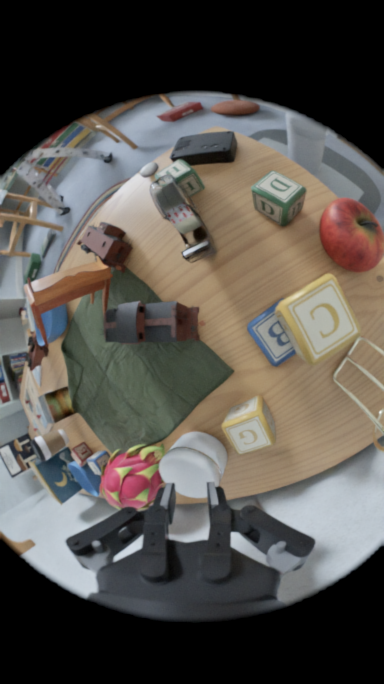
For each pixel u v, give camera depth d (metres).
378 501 0.067
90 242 0.180
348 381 0.136
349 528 0.069
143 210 0.183
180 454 0.159
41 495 0.675
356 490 0.108
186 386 0.201
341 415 0.142
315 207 0.112
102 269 0.160
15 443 0.658
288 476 0.174
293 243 0.134
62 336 0.287
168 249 0.181
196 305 0.182
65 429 0.362
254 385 0.174
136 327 0.145
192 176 0.123
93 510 0.373
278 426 0.171
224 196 0.145
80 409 0.298
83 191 0.873
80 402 0.295
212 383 0.188
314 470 0.160
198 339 0.177
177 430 0.219
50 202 0.737
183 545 0.057
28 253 1.274
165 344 0.201
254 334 0.129
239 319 0.169
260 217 0.139
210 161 0.131
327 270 0.127
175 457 0.158
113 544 0.056
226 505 0.093
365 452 0.146
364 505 0.080
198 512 0.248
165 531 0.066
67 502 0.482
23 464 0.613
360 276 0.112
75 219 0.933
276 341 0.123
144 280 0.199
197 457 0.155
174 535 0.204
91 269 0.168
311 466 0.162
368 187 0.143
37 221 0.734
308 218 0.120
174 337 0.151
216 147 0.108
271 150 0.102
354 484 0.119
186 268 0.178
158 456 0.211
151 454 0.210
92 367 0.260
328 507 0.119
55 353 0.310
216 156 0.120
